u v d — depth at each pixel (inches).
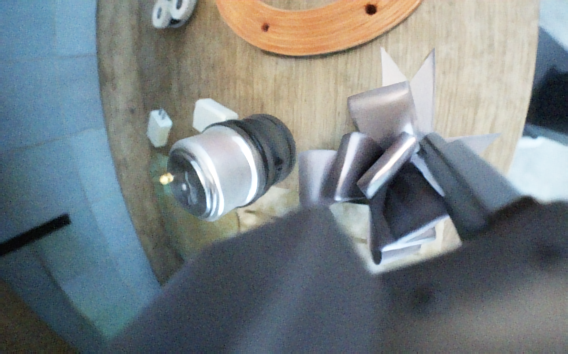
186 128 12.93
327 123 8.03
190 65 11.06
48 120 9.53
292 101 8.52
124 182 15.16
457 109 5.32
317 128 8.32
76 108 11.23
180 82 11.97
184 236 16.18
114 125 13.64
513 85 3.97
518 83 3.85
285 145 8.48
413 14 5.08
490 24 3.80
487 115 4.77
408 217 3.21
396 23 5.00
